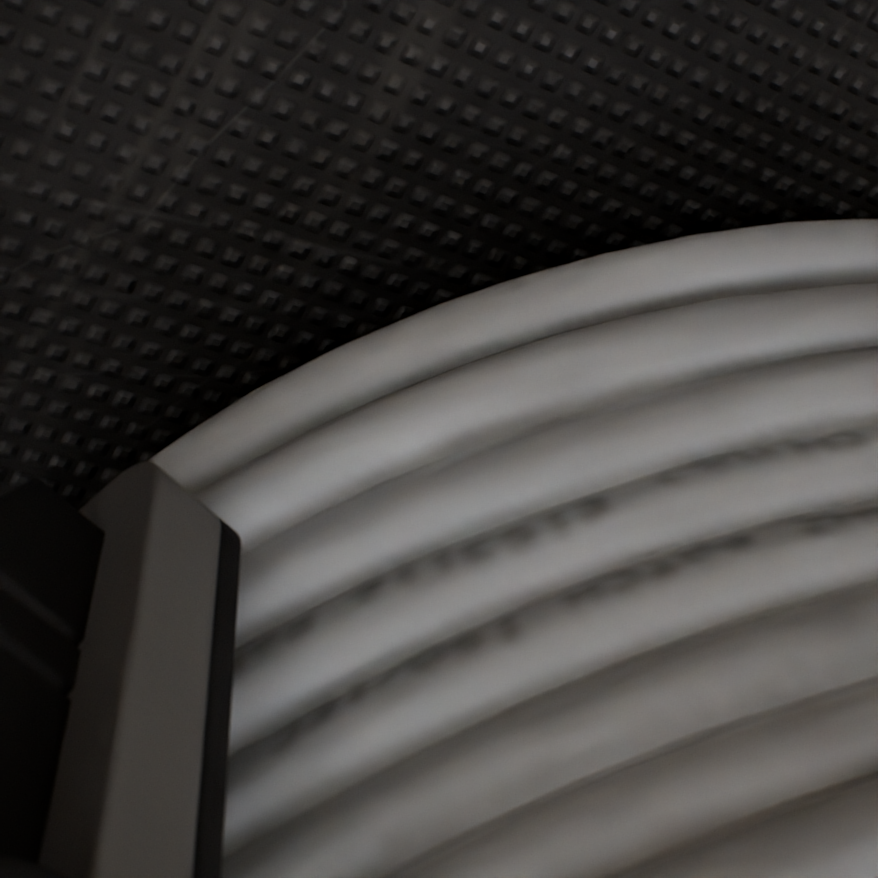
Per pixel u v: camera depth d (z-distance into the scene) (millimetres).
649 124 112
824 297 105
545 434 99
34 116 98
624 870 82
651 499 95
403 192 110
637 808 83
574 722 87
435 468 99
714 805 83
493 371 101
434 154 108
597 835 82
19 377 110
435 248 113
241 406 106
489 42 104
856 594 91
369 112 105
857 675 88
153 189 104
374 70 103
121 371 112
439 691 90
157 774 72
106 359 111
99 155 101
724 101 113
